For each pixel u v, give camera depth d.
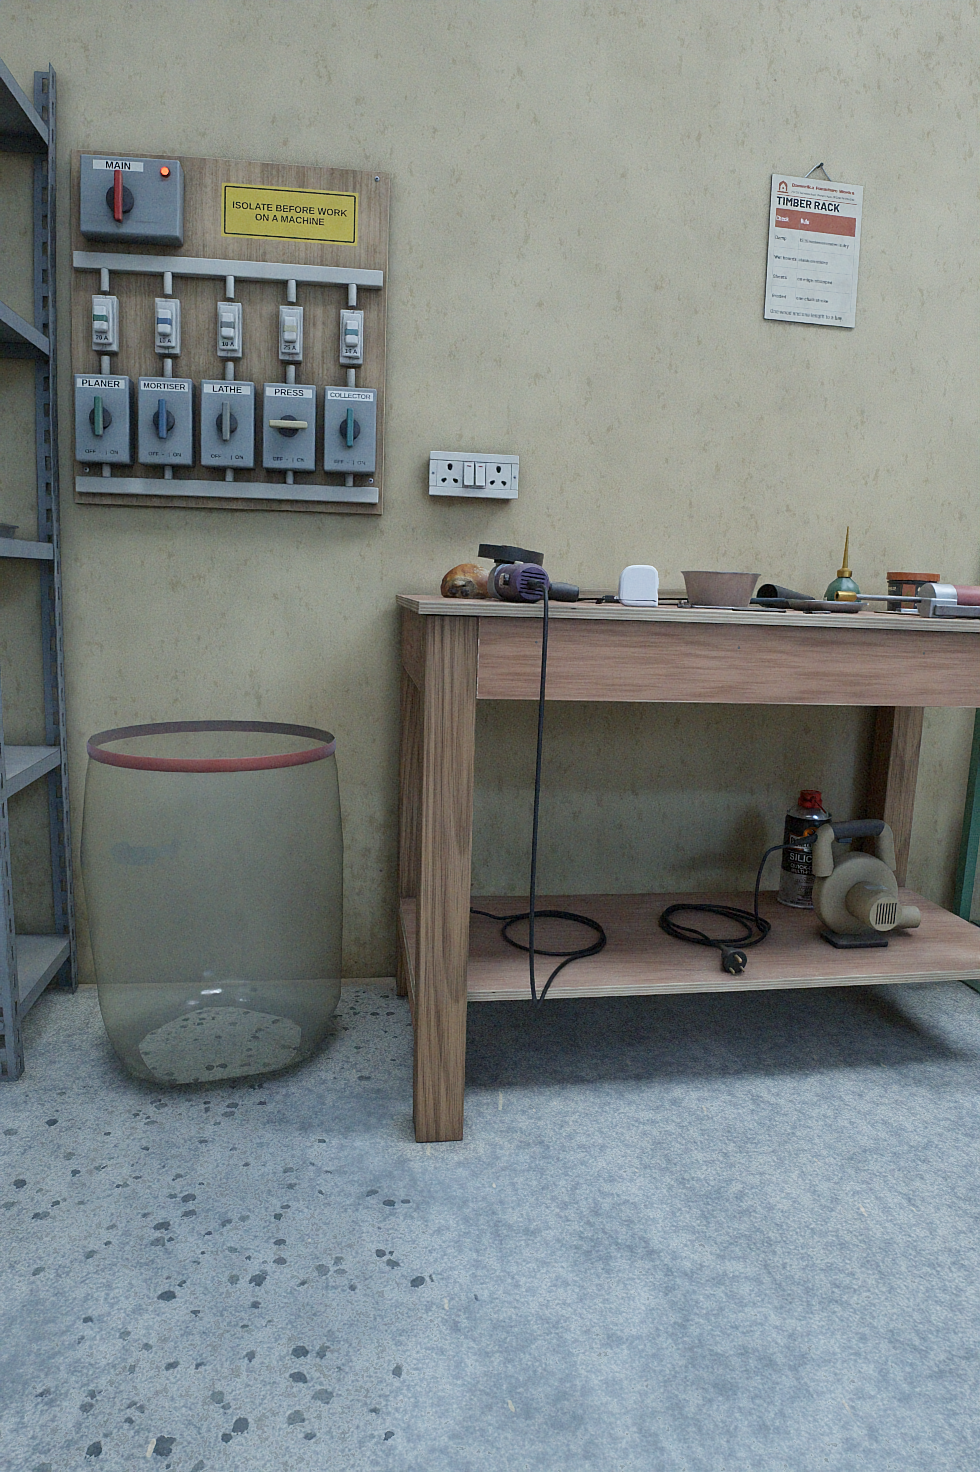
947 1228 1.306
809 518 2.091
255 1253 1.219
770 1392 1.021
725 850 2.190
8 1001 1.585
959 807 2.270
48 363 1.789
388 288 1.875
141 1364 1.027
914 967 1.690
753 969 1.664
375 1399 0.998
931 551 2.149
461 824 1.411
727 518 2.062
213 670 1.946
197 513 1.890
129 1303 1.118
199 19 1.738
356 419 1.837
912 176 2.000
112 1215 1.278
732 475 2.048
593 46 1.856
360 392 1.830
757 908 1.806
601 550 2.030
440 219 1.868
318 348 1.855
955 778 2.255
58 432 1.824
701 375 2.001
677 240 1.947
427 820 1.402
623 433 1.996
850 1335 1.106
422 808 1.399
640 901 2.013
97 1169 1.378
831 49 1.928
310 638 1.966
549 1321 1.122
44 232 1.749
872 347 2.049
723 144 1.928
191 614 1.920
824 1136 1.537
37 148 1.720
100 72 1.727
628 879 2.164
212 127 1.775
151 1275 1.168
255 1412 0.973
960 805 2.269
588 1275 1.203
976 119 2.000
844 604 1.670
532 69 1.846
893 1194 1.384
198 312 1.809
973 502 2.146
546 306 1.929
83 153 1.729
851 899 1.775
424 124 1.833
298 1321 1.106
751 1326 1.120
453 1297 1.157
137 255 1.753
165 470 1.824
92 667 1.907
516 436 1.963
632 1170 1.433
